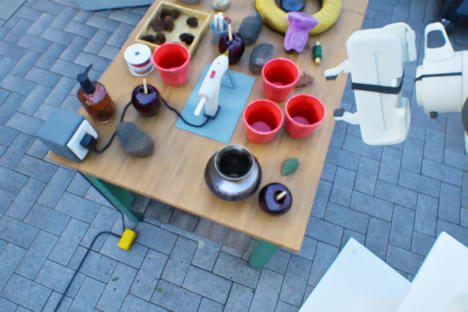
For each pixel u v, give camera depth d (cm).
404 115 51.8
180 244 159.8
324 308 146.9
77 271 153.1
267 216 85.0
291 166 90.9
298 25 101.3
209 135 94.9
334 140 186.0
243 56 108.5
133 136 88.9
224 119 97.4
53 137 81.9
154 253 157.7
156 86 102.7
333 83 104.1
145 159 91.6
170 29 110.7
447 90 45.1
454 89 44.7
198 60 107.5
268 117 94.0
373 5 234.8
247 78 104.1
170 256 157.4
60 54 212.0
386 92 50.6
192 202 86.4
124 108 98.3
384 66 49.8
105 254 157.4
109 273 153.5
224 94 101.3
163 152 92.7
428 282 88.3
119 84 102.9
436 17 230.1
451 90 44.9
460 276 89.1
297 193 87.8
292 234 83.0
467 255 91.5
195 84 103.2
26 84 200.7
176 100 100.5
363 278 152.6
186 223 142.1
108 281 152.5
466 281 88.5
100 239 160.5
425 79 46.4
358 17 117.1
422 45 218.5
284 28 109.6
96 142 88.8
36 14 226.7
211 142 94.3
